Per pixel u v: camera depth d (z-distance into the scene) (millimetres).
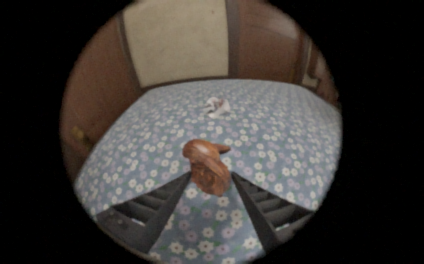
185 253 60
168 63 720
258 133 217
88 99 306
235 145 199
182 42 604
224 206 113
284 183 116
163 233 83
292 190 101
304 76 687
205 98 404
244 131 229
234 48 624
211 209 111
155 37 546
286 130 211
